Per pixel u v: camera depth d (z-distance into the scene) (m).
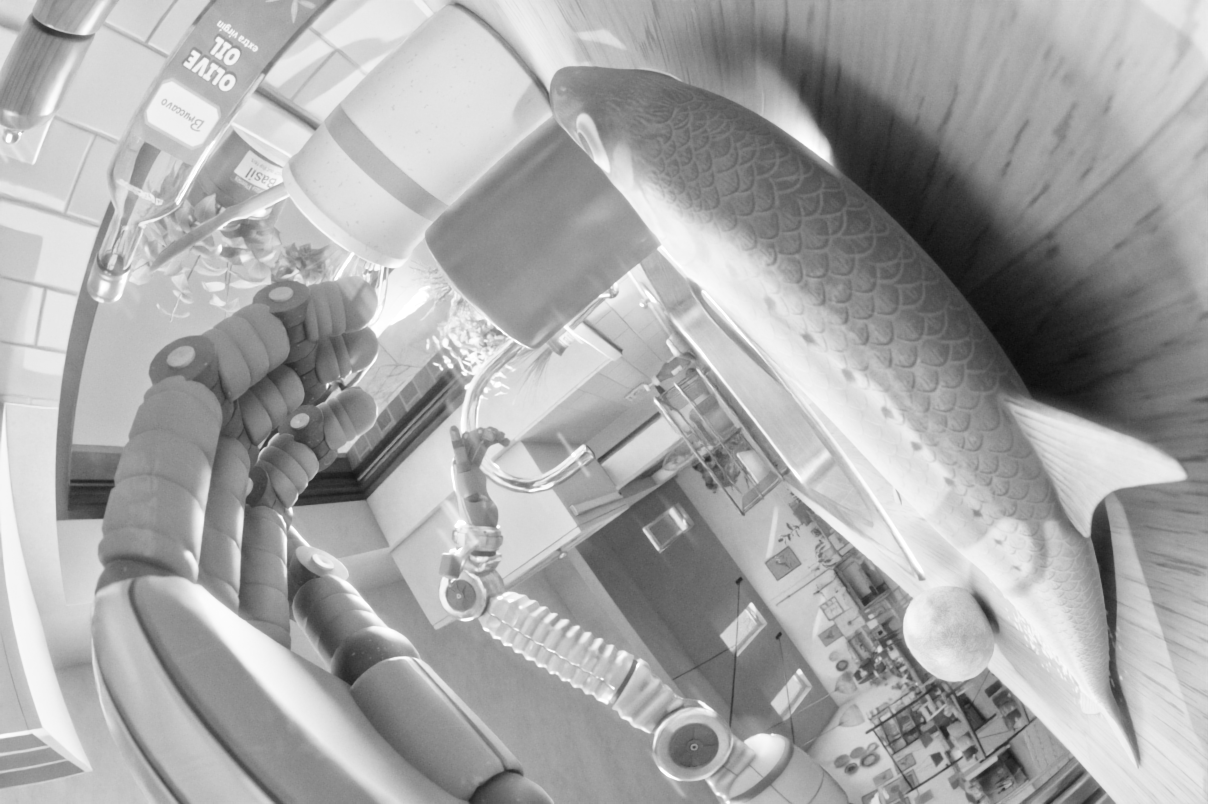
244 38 0.109
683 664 7.664
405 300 0.814
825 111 0.058
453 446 0.514
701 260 0.072
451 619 1.339
